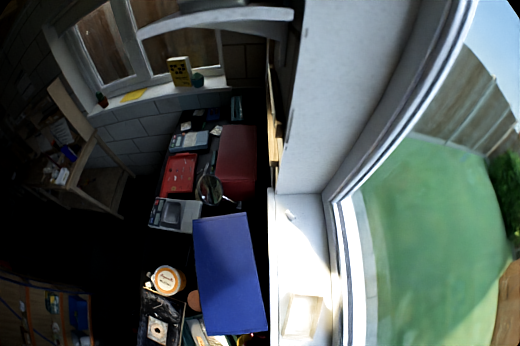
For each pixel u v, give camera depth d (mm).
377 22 132
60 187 809
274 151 501
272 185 649
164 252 657
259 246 686
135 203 1720
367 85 231
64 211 1583
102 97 901
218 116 1064
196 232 428
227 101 1077
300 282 461
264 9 150
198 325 492
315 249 511
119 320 1033
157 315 473
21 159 887
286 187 562
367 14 127
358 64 200
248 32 258
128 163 1665
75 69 661
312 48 190
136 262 1394
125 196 1760
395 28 130
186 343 438
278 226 551
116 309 1092
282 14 155
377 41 158
